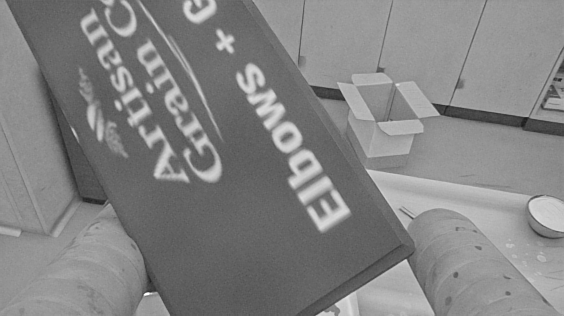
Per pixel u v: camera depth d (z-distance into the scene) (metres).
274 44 0.090
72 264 0.075
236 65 0.090
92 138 0.092
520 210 0.801
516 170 2.024
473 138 2.175
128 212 0.089
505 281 0.075
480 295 0.074
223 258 0.085
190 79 0.091
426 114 1.857
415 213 0.780
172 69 0.092
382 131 1.842
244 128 0.088
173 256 0.086
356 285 0.081
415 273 0.098
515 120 2.245
